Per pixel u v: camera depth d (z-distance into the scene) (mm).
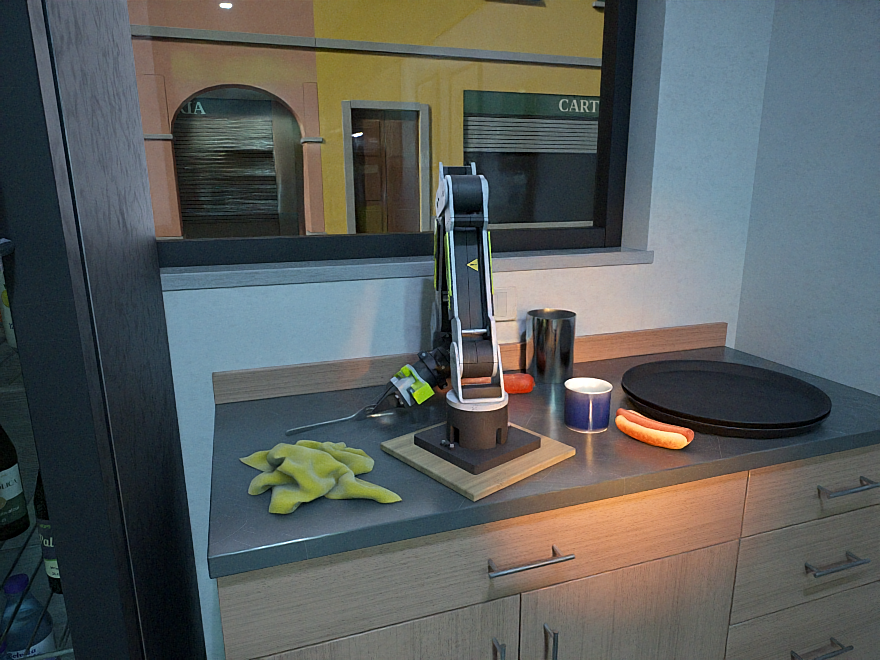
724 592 1005
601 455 924
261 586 722
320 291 1182
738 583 1011
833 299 1304
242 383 1153
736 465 925
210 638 1274
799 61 1331
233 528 733
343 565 753
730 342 1569
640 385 1196
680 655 1004
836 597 1112
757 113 1431
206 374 1146
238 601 716
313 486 787
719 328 1519
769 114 1416
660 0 1302
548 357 1237
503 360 1332
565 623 901
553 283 1352
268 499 800
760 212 1463
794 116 1354
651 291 1447
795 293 1391
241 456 927
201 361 1137
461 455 865
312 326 1193
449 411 899
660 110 1342
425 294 1257
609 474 864
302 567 734
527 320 1261
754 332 1511
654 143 1359
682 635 994
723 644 1035
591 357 1409
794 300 1395
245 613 723
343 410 1112
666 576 950
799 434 997
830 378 1326
